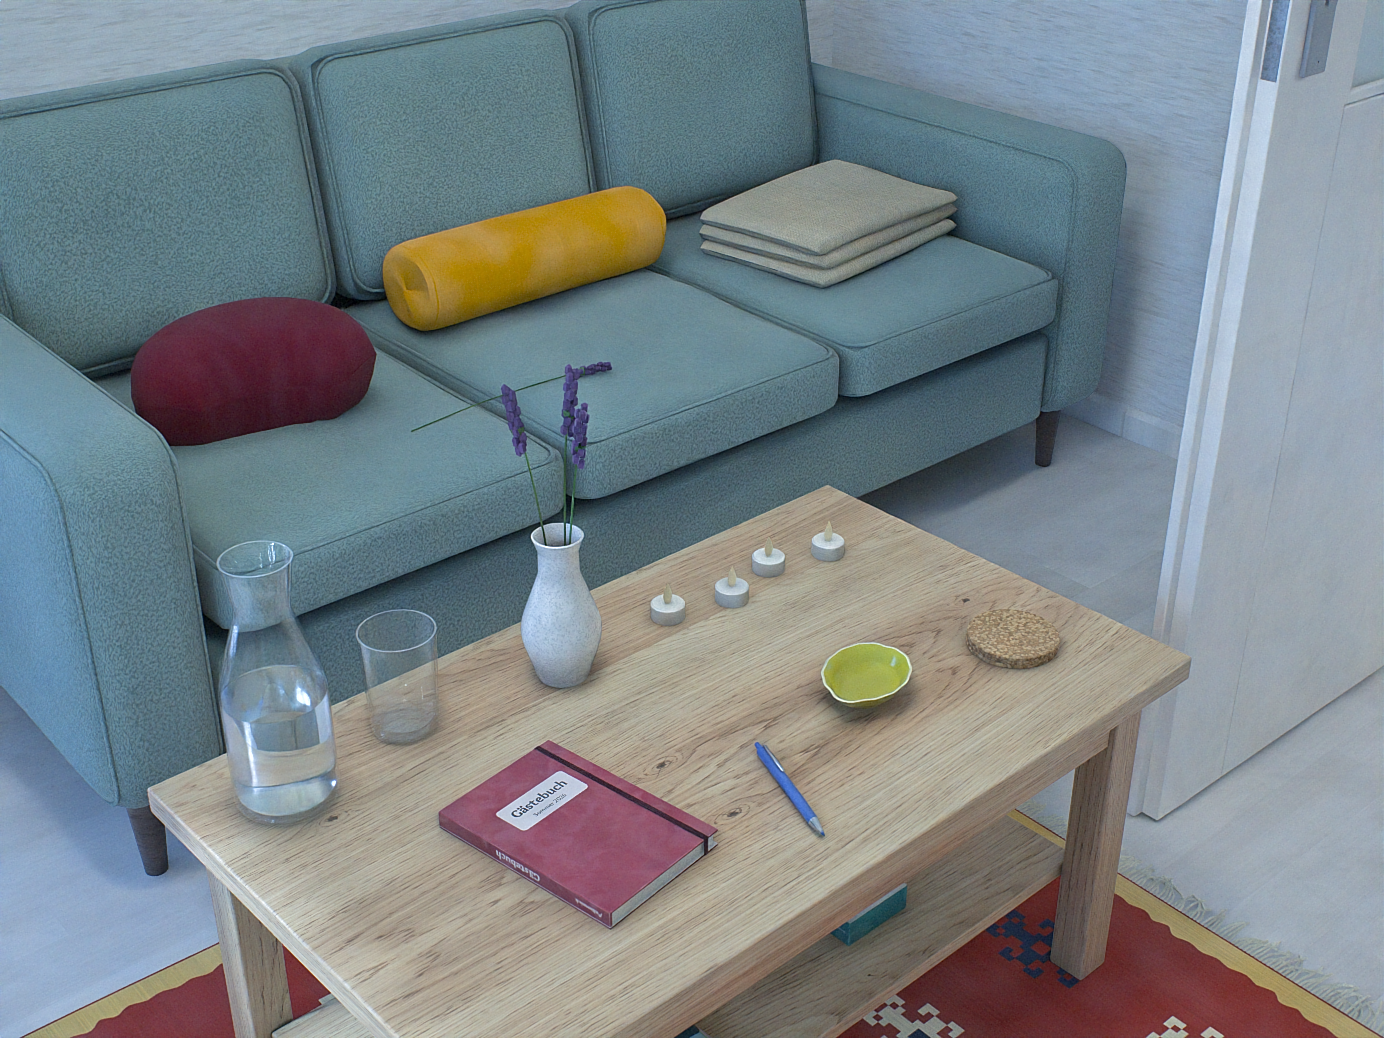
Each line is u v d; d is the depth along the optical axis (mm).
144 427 1845
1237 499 1997
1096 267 2825
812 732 1634
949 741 1621
